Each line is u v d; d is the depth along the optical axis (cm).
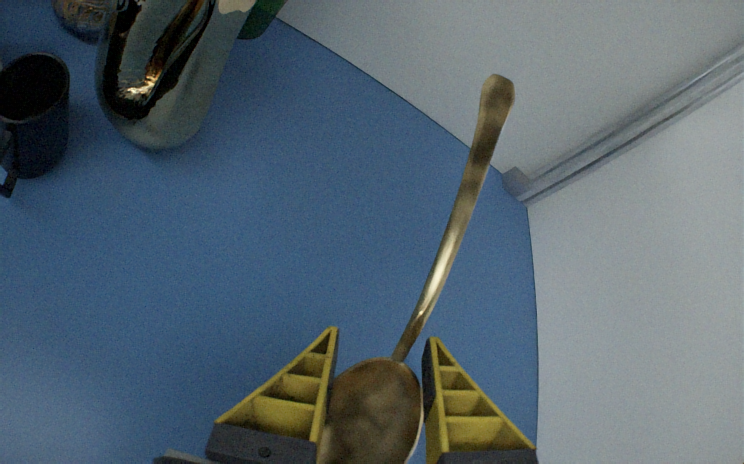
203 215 35.5
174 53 24.1
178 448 25.2
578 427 46.6
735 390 28.2
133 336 27.0
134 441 23.1
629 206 56.2
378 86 62.0
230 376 30.9
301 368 15.4
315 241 42.4
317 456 12.2
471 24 51.5
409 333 16.5
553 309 61.4
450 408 14.4
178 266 32.0
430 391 14.6
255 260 37.1
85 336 24.3
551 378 55.2
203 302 32.2
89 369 23.4
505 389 51.4
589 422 45.6
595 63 51.8
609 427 42.4
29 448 16.6
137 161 32.9
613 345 48.7
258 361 33.1
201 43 22.5
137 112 27.7
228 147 40.2
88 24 28.5
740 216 36.7
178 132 29.1
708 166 44.1
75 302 24.7
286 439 11.3
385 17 52.7
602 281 55.4
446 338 48.3
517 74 57.2
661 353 41.2
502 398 50.2
